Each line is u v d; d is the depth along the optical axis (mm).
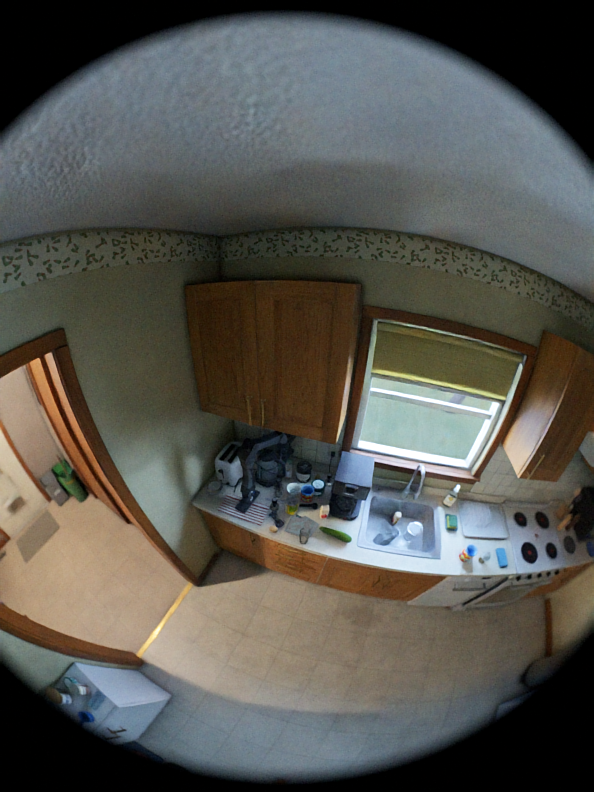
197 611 1280
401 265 878
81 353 600
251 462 1217
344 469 1197
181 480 1246
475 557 859
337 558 1047
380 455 1426
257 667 899
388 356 1126
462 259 739
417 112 104
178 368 1098
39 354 440
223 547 1708
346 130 190
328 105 134
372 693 616
